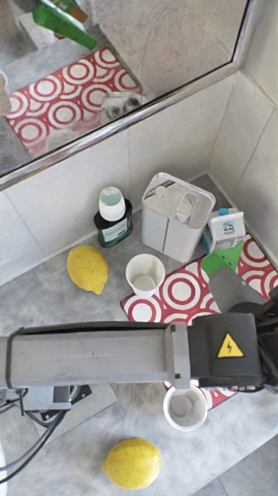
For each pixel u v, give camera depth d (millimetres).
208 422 764
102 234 809
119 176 746
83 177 683
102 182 731
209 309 832
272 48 591
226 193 920
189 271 860
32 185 625
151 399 777
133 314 829
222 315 357
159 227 764
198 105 690
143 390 783
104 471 738
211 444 752
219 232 792
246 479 1415
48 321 827
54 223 764
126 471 669
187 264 865
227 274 506
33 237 769
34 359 364
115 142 648
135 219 904
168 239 794
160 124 675
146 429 760
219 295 506
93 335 371
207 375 346
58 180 651
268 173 736
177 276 856
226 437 756
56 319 829
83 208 775
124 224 816
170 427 761
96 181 717
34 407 600
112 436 756
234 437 756
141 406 773
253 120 698
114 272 862
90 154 638
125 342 366
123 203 741
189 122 721
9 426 763
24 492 727
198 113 712
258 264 865
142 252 877
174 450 749
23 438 756
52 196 681
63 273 861
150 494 725
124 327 409
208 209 716
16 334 382
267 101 644
